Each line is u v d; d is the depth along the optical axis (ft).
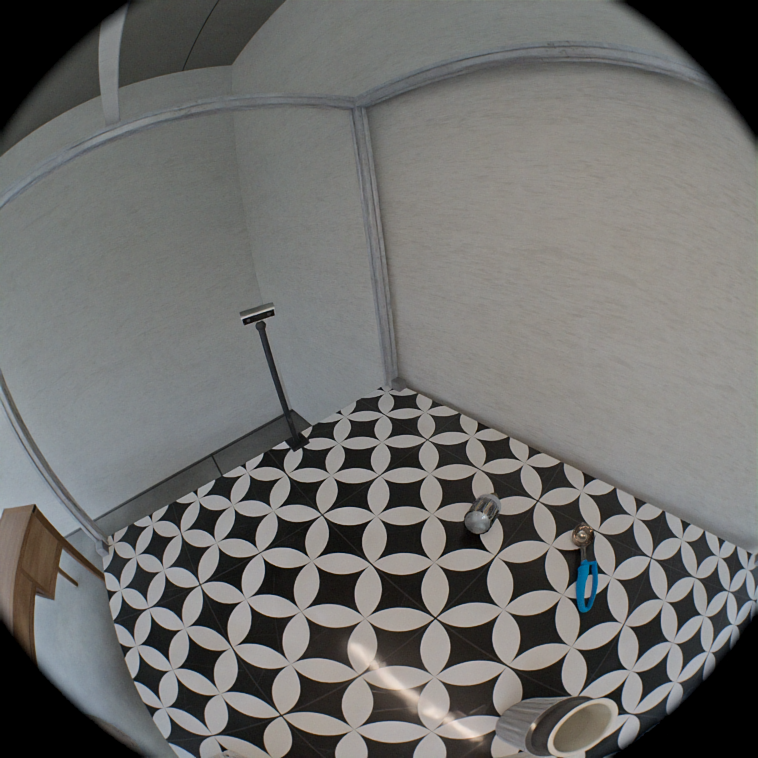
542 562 1.565
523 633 1.150
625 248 1.383
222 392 6.581
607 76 0.674
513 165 1.710
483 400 3.017
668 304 1.264
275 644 1.258
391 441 2.917
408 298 3.221
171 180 4.123
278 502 2.370
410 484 2.426
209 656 1.074
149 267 4.547
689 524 1.200
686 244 0.969
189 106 1.235
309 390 6.518
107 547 1.674
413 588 1.615
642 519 1.512
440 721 0.721
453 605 1.456
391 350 3.534
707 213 0.708
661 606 0.797
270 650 1.212
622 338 1.667
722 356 0.964
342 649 1.252
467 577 1.619
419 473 2.519
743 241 0.513
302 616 1.466
